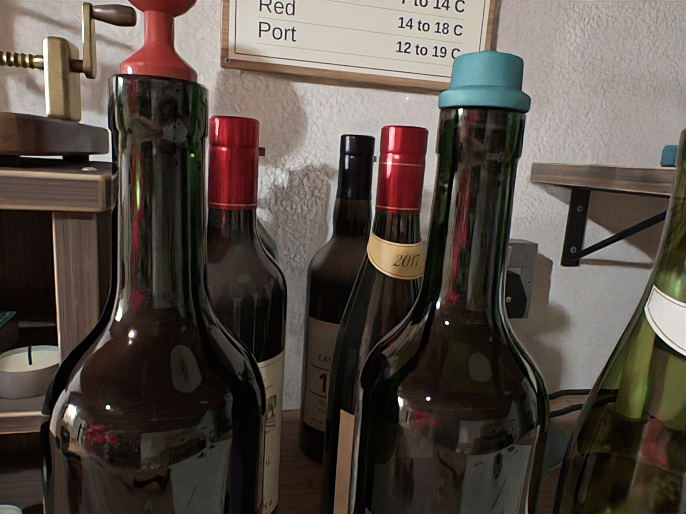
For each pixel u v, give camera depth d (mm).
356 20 479
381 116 516
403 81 502
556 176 519
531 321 609
